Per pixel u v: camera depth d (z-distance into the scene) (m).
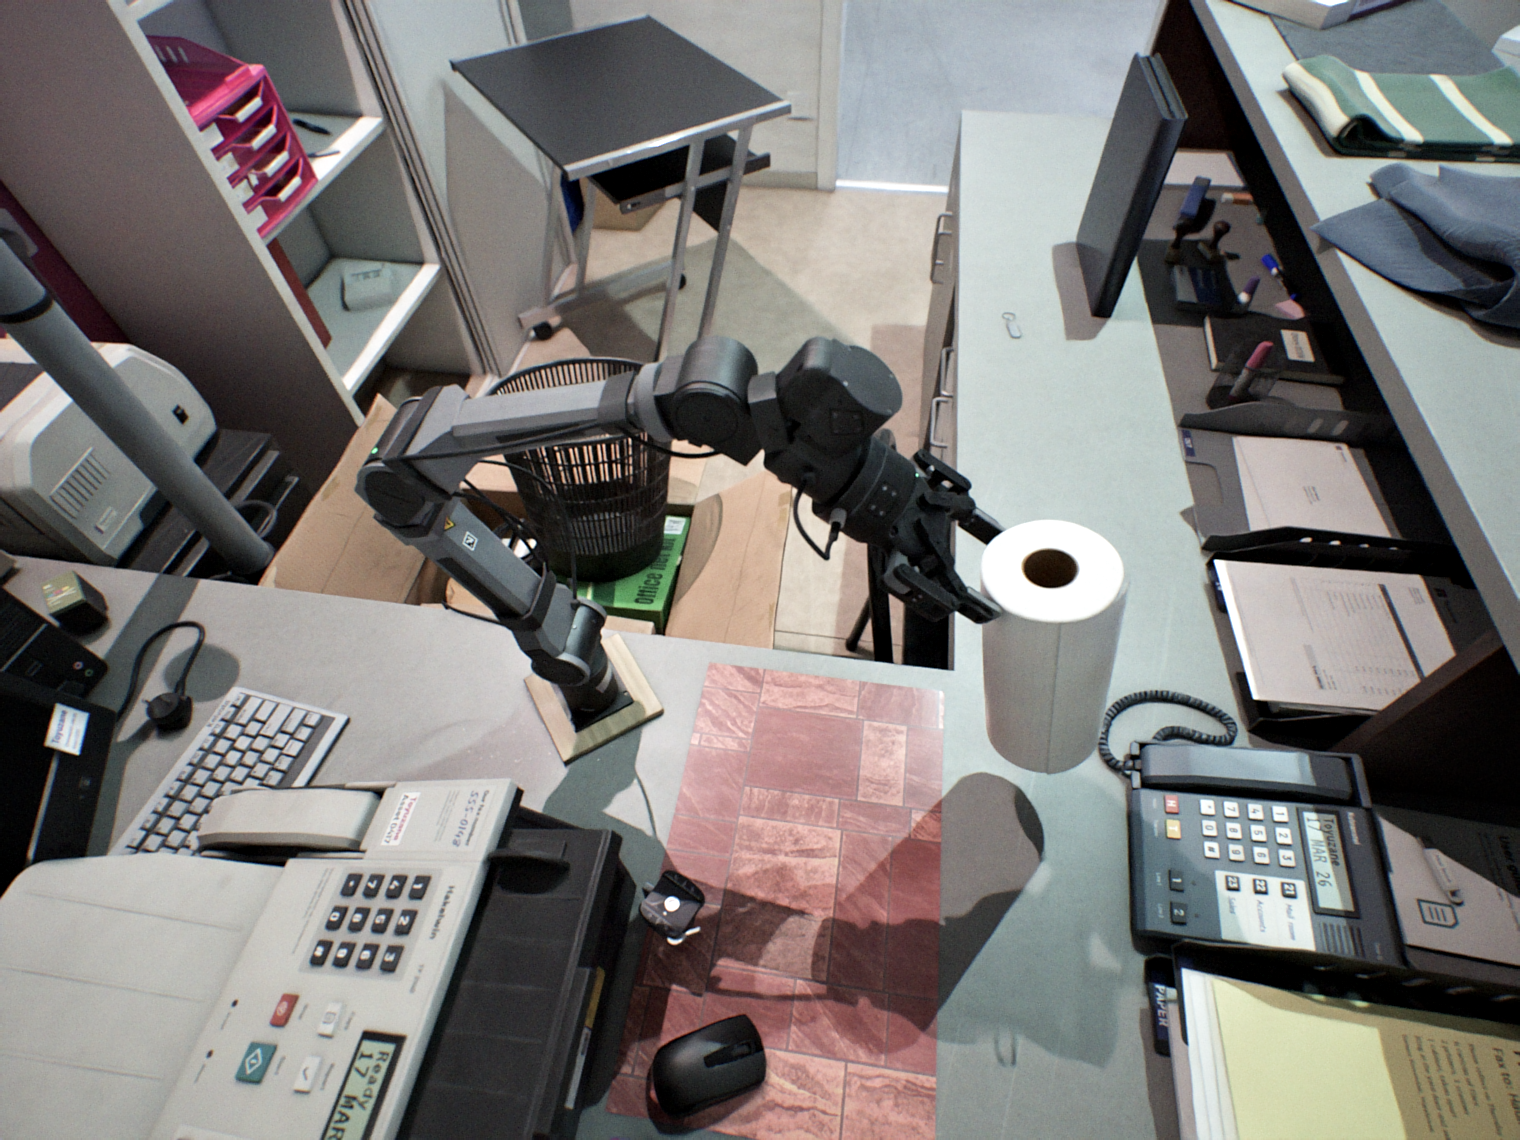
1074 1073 0.716
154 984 0.579
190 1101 0.527
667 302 1.918
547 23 2.867
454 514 0.704
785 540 1.336
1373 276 0.872
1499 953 0.769
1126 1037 0.734
